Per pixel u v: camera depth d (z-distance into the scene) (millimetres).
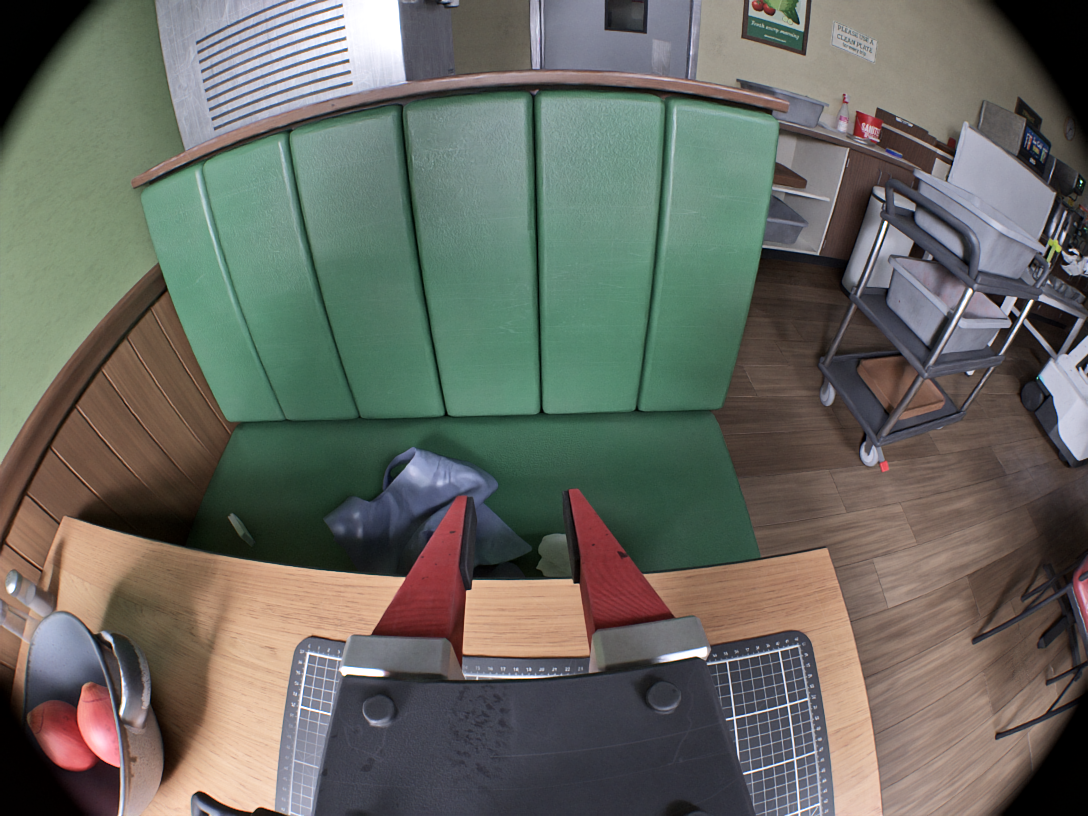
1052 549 841
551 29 1791
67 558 301
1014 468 1168
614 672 67
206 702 239
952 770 482
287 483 738
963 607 834
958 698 636
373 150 510
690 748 51
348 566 630
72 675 172
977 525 1025
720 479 741
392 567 629
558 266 643
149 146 475
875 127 1765
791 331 1813
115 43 264
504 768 51
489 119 494
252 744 223
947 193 704
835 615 298
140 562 323
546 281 660
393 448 800
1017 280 770
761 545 1106
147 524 560
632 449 790
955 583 900
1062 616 628
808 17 1472
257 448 799
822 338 1784
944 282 1133
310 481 743
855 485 1218
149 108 434
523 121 498
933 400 1239
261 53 445
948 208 735
